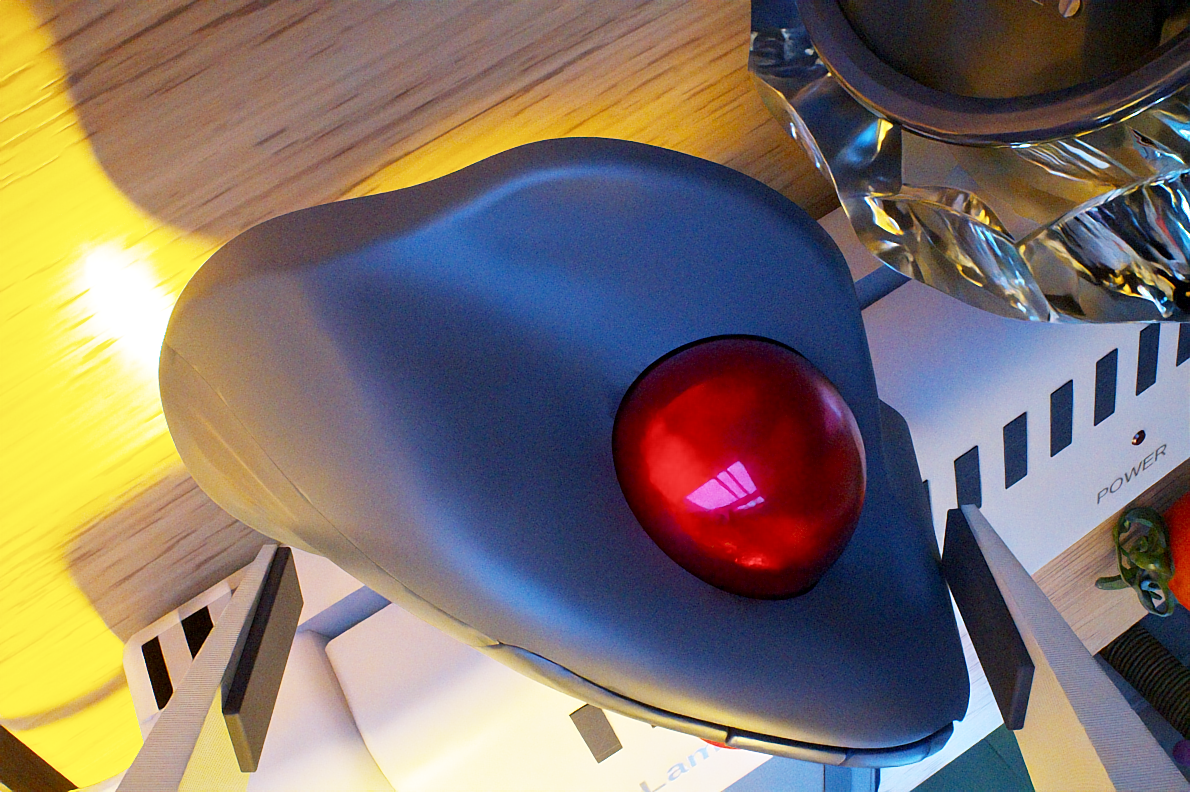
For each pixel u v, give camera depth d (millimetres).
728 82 242
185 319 150
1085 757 116
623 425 143
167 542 240
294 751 208
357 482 135
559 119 228
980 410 232
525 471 135
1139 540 454
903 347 235
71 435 216
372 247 139
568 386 143
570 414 142
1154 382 258
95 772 266
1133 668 2035
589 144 139
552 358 143
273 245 143
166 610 250
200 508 239
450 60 211
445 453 133
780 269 146
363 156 213
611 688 132
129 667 231
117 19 179
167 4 182
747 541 135
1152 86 129
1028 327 233
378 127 212
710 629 134
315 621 227
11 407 207
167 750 122
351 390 135
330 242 140
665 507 137
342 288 138
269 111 200
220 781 130
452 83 214
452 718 213
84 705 253
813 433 137
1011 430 240
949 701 149
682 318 146
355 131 210
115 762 267
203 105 194
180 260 208
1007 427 239
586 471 139
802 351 151
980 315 235
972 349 232
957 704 151
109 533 232
